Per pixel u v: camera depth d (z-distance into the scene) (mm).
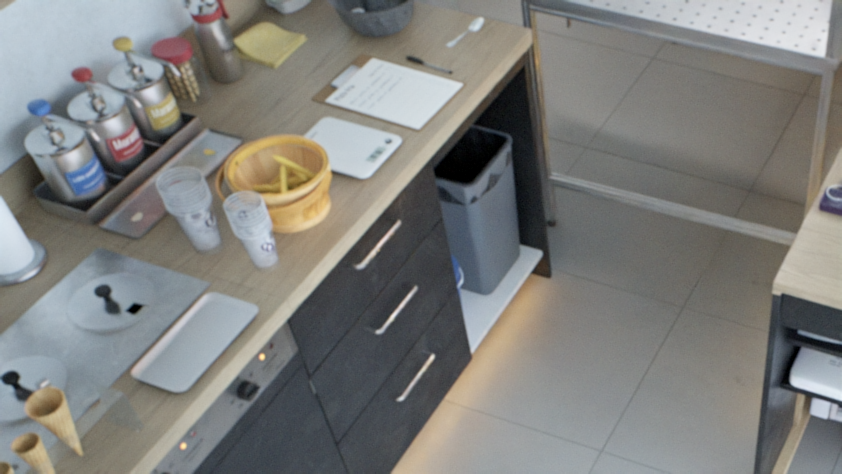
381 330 2597
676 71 4366
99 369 2102
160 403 2056
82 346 2138
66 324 2173
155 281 2256
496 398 3273
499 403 3261
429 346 2939
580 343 3423
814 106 4245
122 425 2021
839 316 2333
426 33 2861
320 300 2389
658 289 3585
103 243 2326
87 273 2264
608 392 3300
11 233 2200
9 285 2238
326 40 2827
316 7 2923
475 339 3258
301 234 2361
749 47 2956
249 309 2210
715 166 3995
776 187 3930
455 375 3145
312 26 2866
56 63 2370
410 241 2675
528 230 3459
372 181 2479
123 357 2123
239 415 2236
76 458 1971
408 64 2771
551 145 4044
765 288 3602
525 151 3205
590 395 3291
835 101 4270
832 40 2865
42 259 2273
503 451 3149
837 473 3134
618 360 3383
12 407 2025
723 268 3656
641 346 3423
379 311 2638
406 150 2553
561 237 3729
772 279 3630
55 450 1981
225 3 2767
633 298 3555
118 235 2342
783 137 4116
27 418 2014
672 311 3523
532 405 3260
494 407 3250
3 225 2176
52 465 1960
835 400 2684
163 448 2018
